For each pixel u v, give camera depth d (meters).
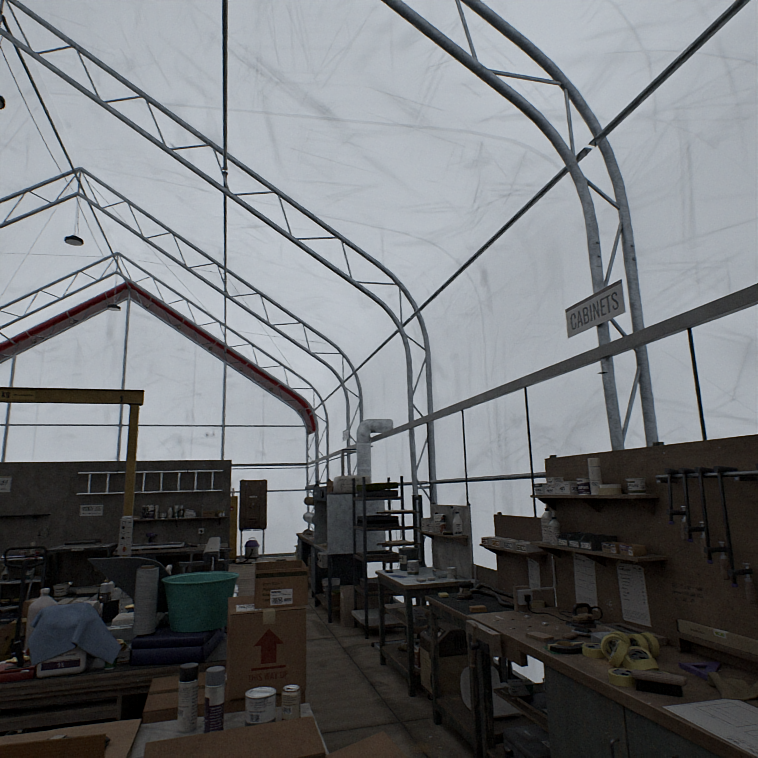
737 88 2.866
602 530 3.234
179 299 14.462
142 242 12.051
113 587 3.985
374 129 5.220
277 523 15.257
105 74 6.997
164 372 15.255
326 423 14.223
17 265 11.748
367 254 7.192
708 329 3.023
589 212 3.534
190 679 1.945
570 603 3.512
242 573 12.131
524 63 3.856
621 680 2.181
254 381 15.784
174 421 15.072
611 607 3.142
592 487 3.146
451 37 3.995
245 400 15.686
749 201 2.809
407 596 4.758
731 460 2.422
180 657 2.558
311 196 6.797
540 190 4.221
